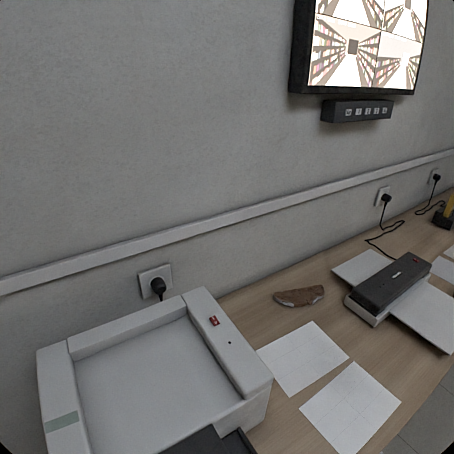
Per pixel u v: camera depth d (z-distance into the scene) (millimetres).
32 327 580
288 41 611
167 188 616
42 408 389
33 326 580
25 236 494
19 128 416
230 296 891
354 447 502
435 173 1437
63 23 383
